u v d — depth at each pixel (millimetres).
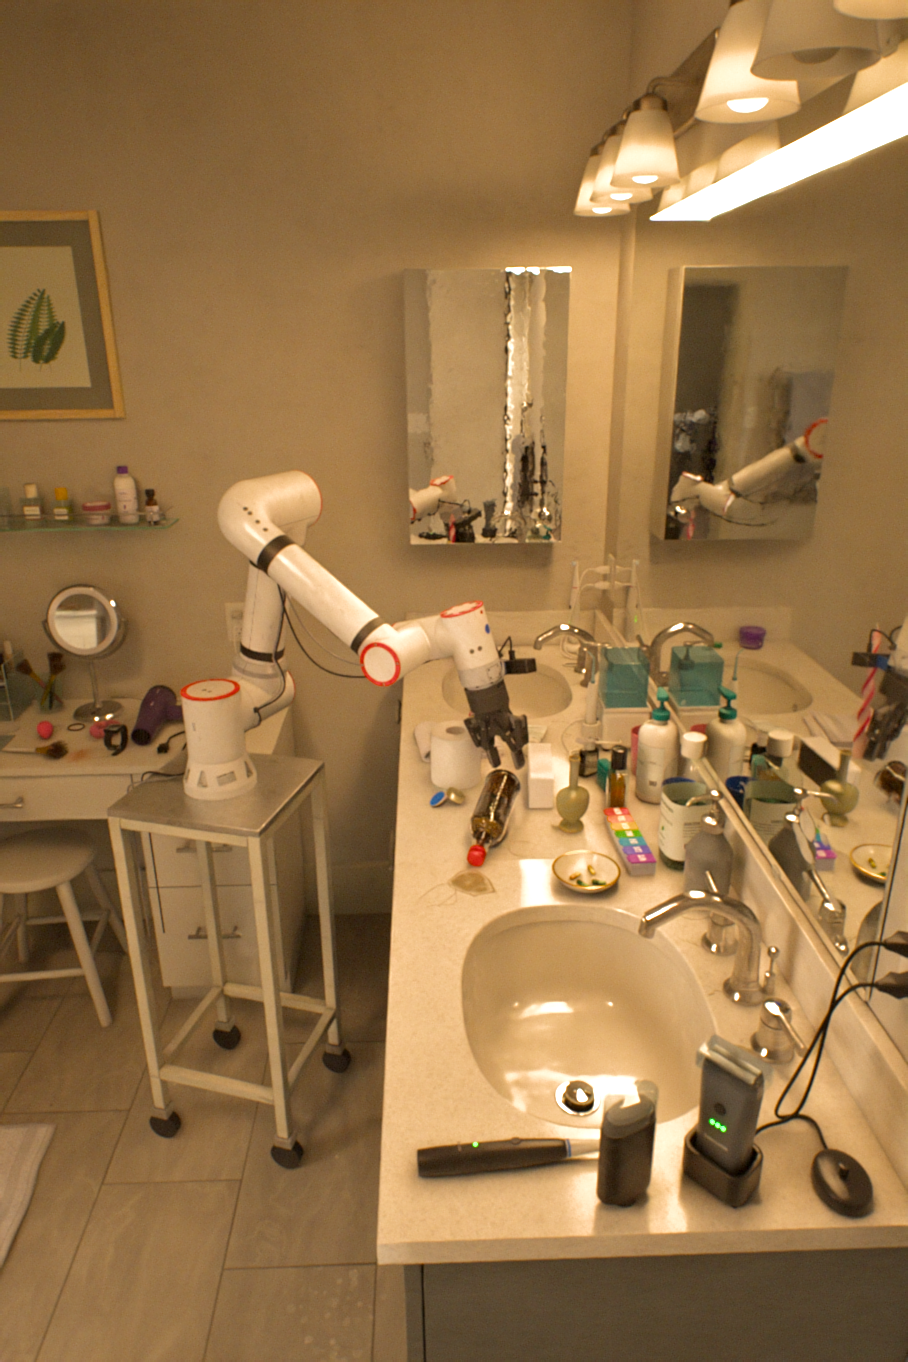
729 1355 959
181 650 2577
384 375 2331
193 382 2323
